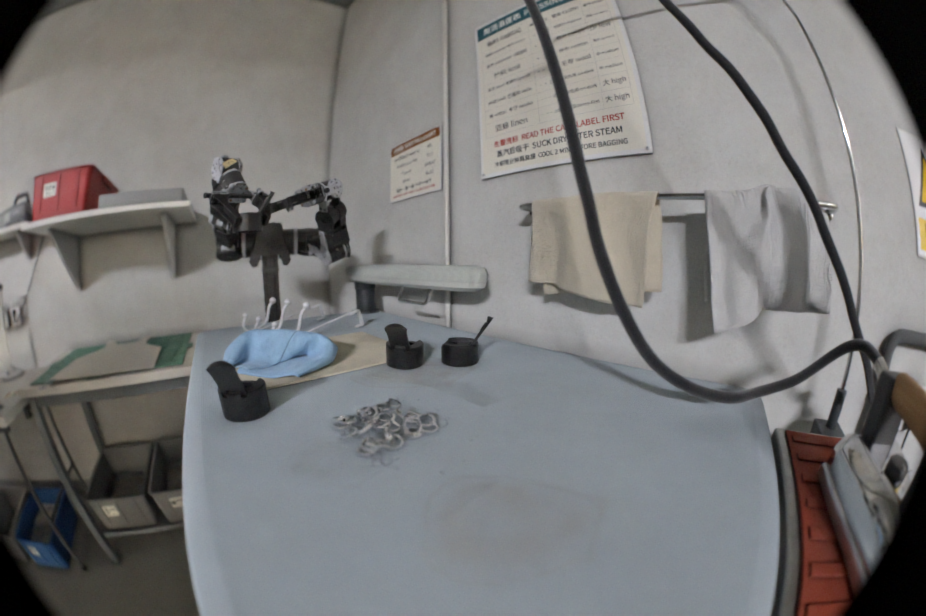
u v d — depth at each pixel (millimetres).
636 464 235
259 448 266
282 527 169
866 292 155
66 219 437
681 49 341
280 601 105
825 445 137
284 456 260
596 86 498
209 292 1218
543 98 597
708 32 279
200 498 173
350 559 152
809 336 264
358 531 179
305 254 1039
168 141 937
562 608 109
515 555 157
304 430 315
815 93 151
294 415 347
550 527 180
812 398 250
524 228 706
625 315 283
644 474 218
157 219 863
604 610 100
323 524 181
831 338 225
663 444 256
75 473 581
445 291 905
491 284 801
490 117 718
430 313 1002
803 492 108
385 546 167
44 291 539
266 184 1344
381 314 1073
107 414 815
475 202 808
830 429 174
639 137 462
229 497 186
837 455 89
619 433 294
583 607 106
